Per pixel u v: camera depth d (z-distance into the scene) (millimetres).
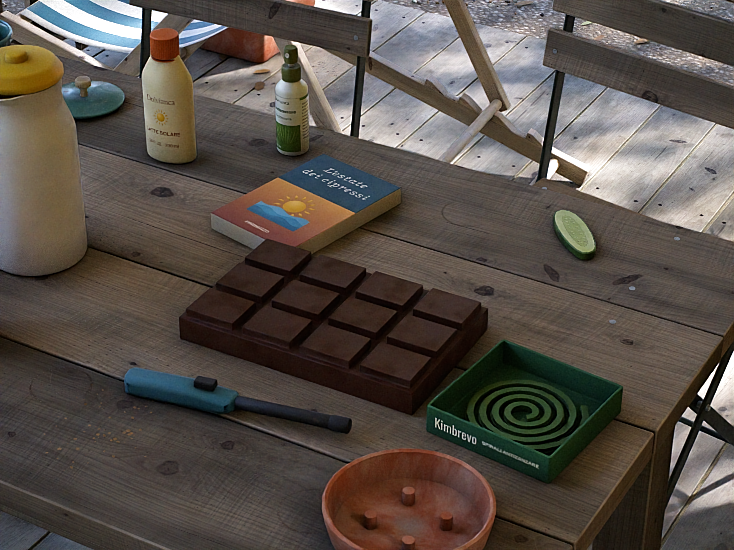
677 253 2008
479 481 1617
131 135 2240
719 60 2496
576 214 2060
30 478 1667
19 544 2713
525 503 1639
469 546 1539
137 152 2202
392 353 1777
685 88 2540
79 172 1948
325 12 2706
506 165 3719
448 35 4257
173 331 1873
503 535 1602
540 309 1911
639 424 1741
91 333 1869
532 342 1858
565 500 1643
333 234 2020
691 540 2726
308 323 1821
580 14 2616
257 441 1716
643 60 2571
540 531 1609
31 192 1900
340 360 1770
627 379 1804
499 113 3660
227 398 1738
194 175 2154
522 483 1664
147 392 1761
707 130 3854
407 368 1755
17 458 1692
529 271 1975
